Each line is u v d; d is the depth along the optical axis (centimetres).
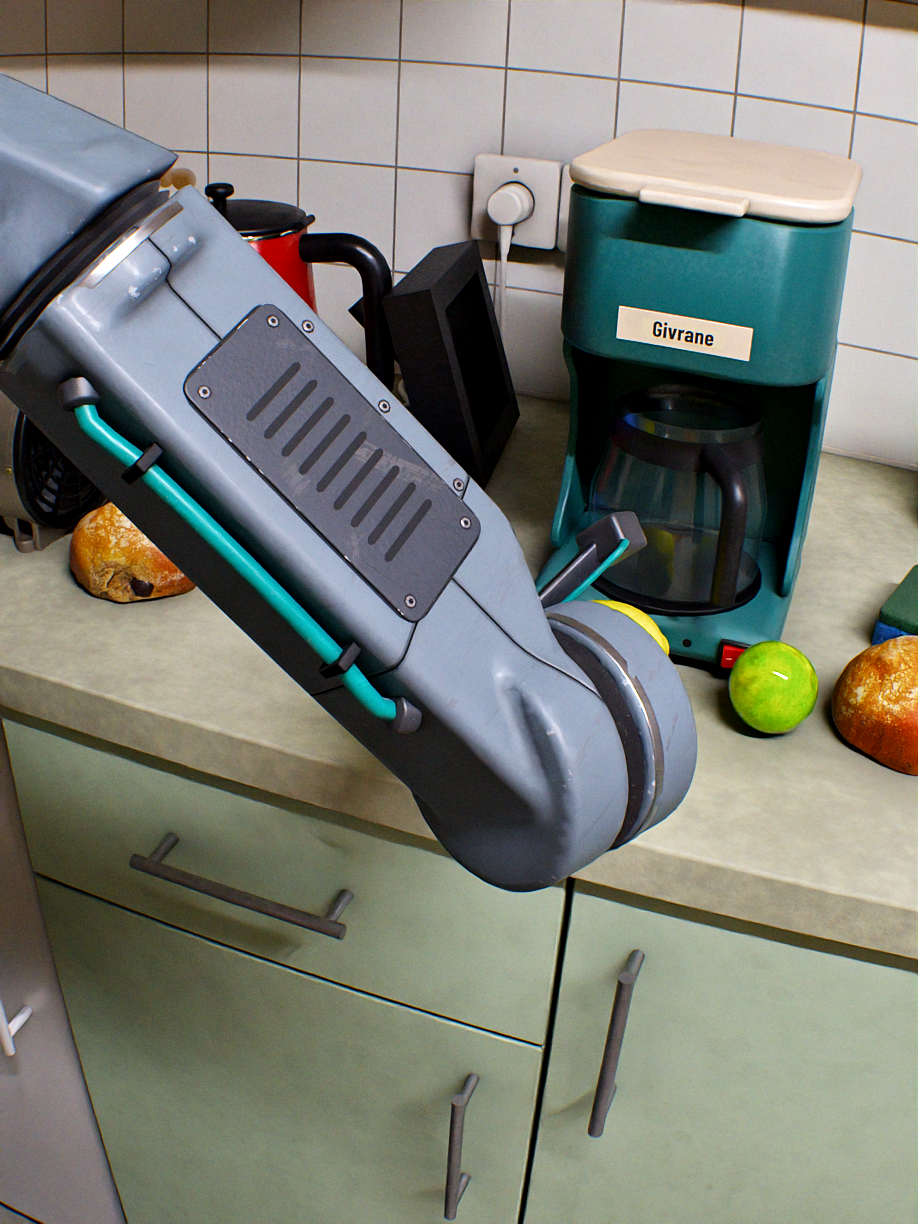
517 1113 81.8
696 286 69.7
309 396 35.4
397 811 71.1
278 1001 85.2
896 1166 71.9
